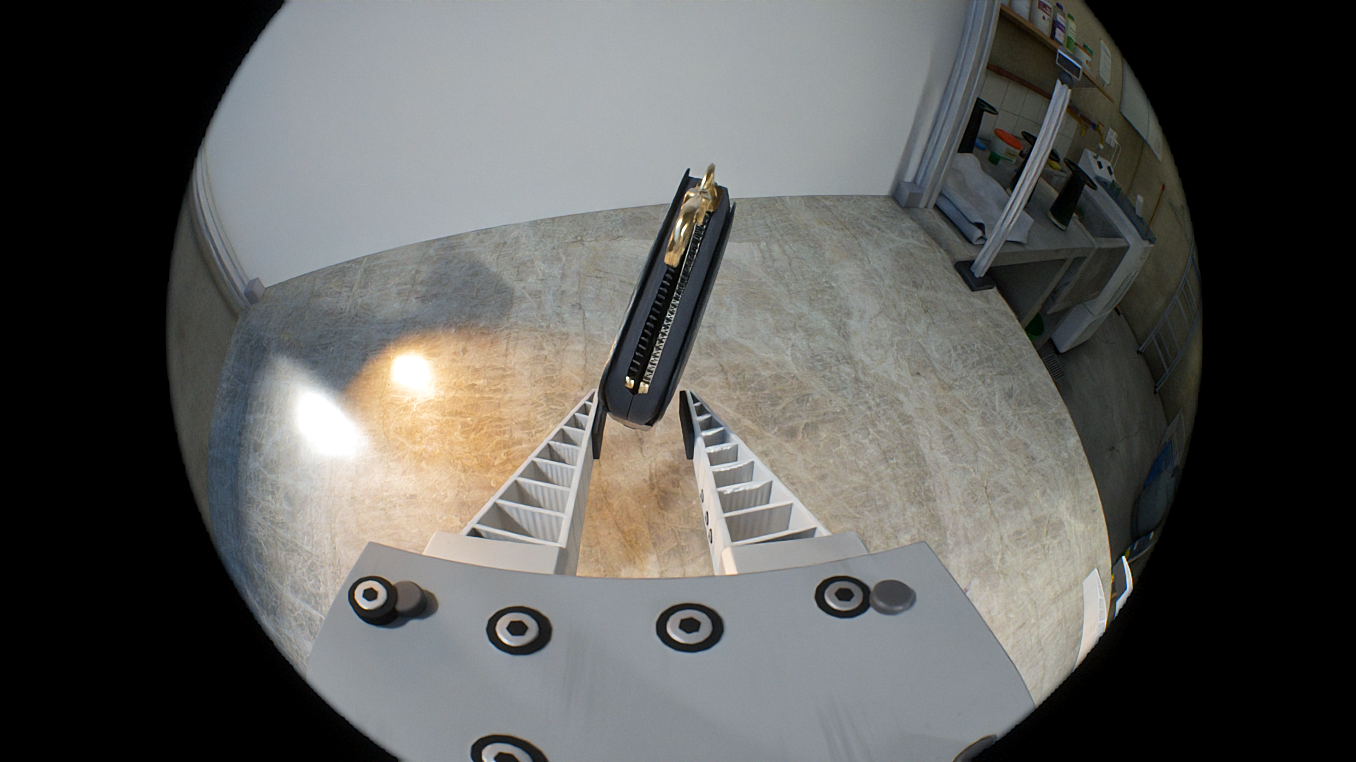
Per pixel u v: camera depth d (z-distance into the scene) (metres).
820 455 0.406
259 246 0.448
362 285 0.523
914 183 0.691
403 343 0.464
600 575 0.325
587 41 0.420
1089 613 0.069
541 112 0.482
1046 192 1.010
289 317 0.477
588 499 0.370
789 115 0.558
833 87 0.526
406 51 0.349
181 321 0.482
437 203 0.541
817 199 0.683
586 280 0.540
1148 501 0.837
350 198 0.476
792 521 0.088
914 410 0.439
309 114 0.342
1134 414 1.395
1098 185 1.150
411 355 0.454
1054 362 1.629
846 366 0.474
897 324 0.518
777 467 0.398
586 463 0.108
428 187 0.516
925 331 0.514
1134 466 1.176
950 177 0.838
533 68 0.430
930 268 0.595
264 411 0.370
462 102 0.436
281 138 0.339
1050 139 0.358
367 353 0.450
